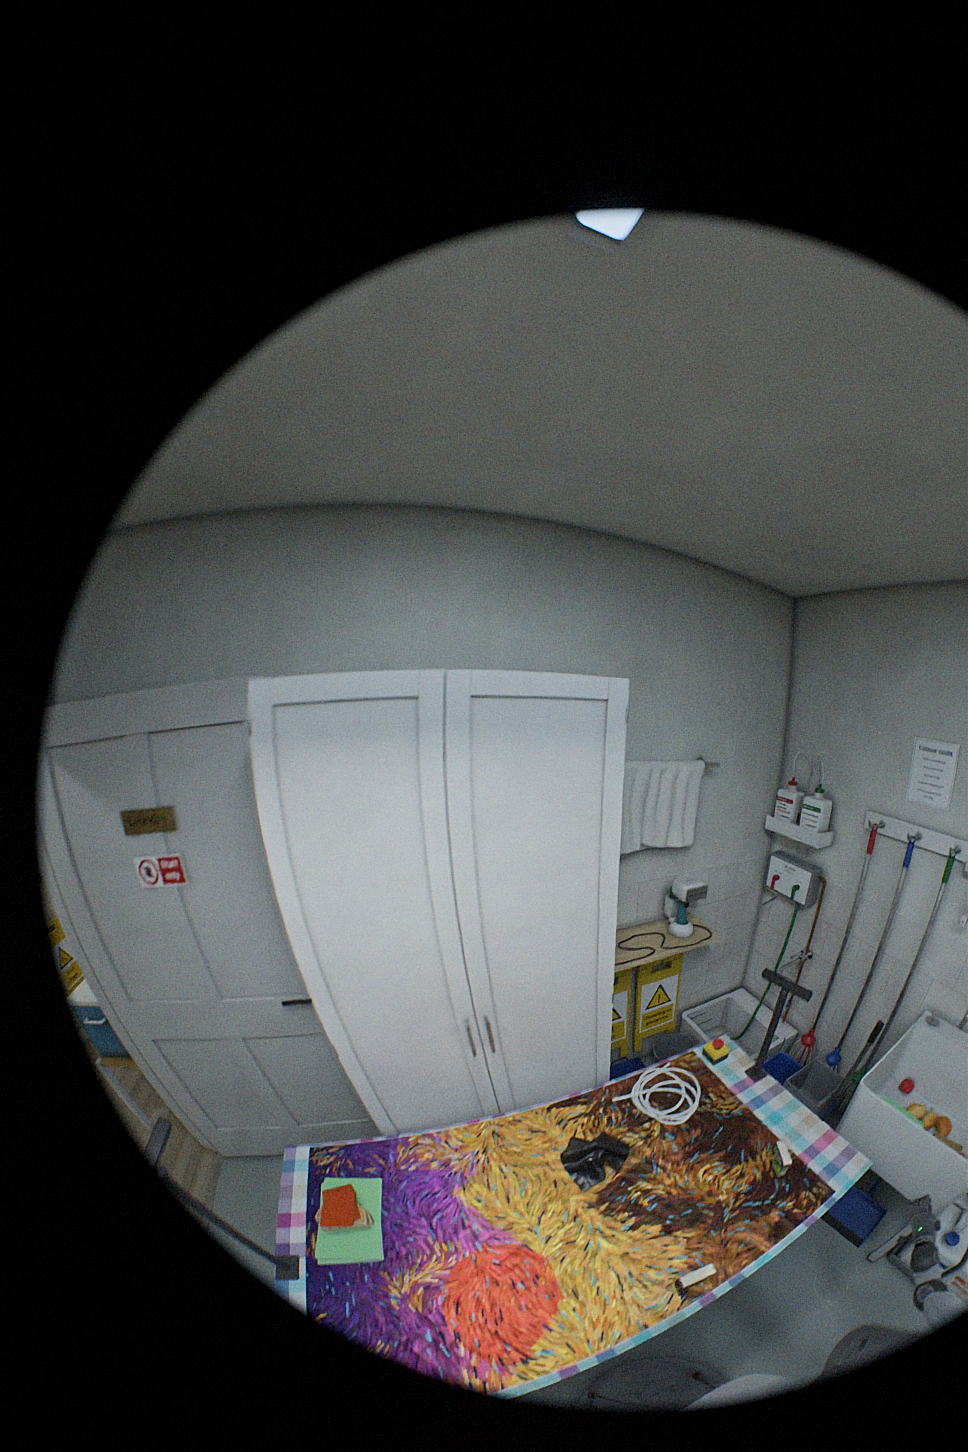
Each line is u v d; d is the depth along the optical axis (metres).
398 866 0.780
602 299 0.274
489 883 0.901
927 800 1.292
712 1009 2.173
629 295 0.266
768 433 0.580
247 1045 0.852
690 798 1.582
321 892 0.695
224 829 0.751
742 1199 0.696
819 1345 0.482
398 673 0.679
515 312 0.285
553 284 0.240
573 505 1.006
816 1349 0.471
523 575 1.141
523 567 1.132
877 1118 0.879
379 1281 0.365
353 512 0.802
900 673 1.333
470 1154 0.777
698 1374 0.409
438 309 0.249
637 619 1.385
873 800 1.522
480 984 0.941
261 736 0.556
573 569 1.215
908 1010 1.342
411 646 1.036
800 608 1.729
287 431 0.401
